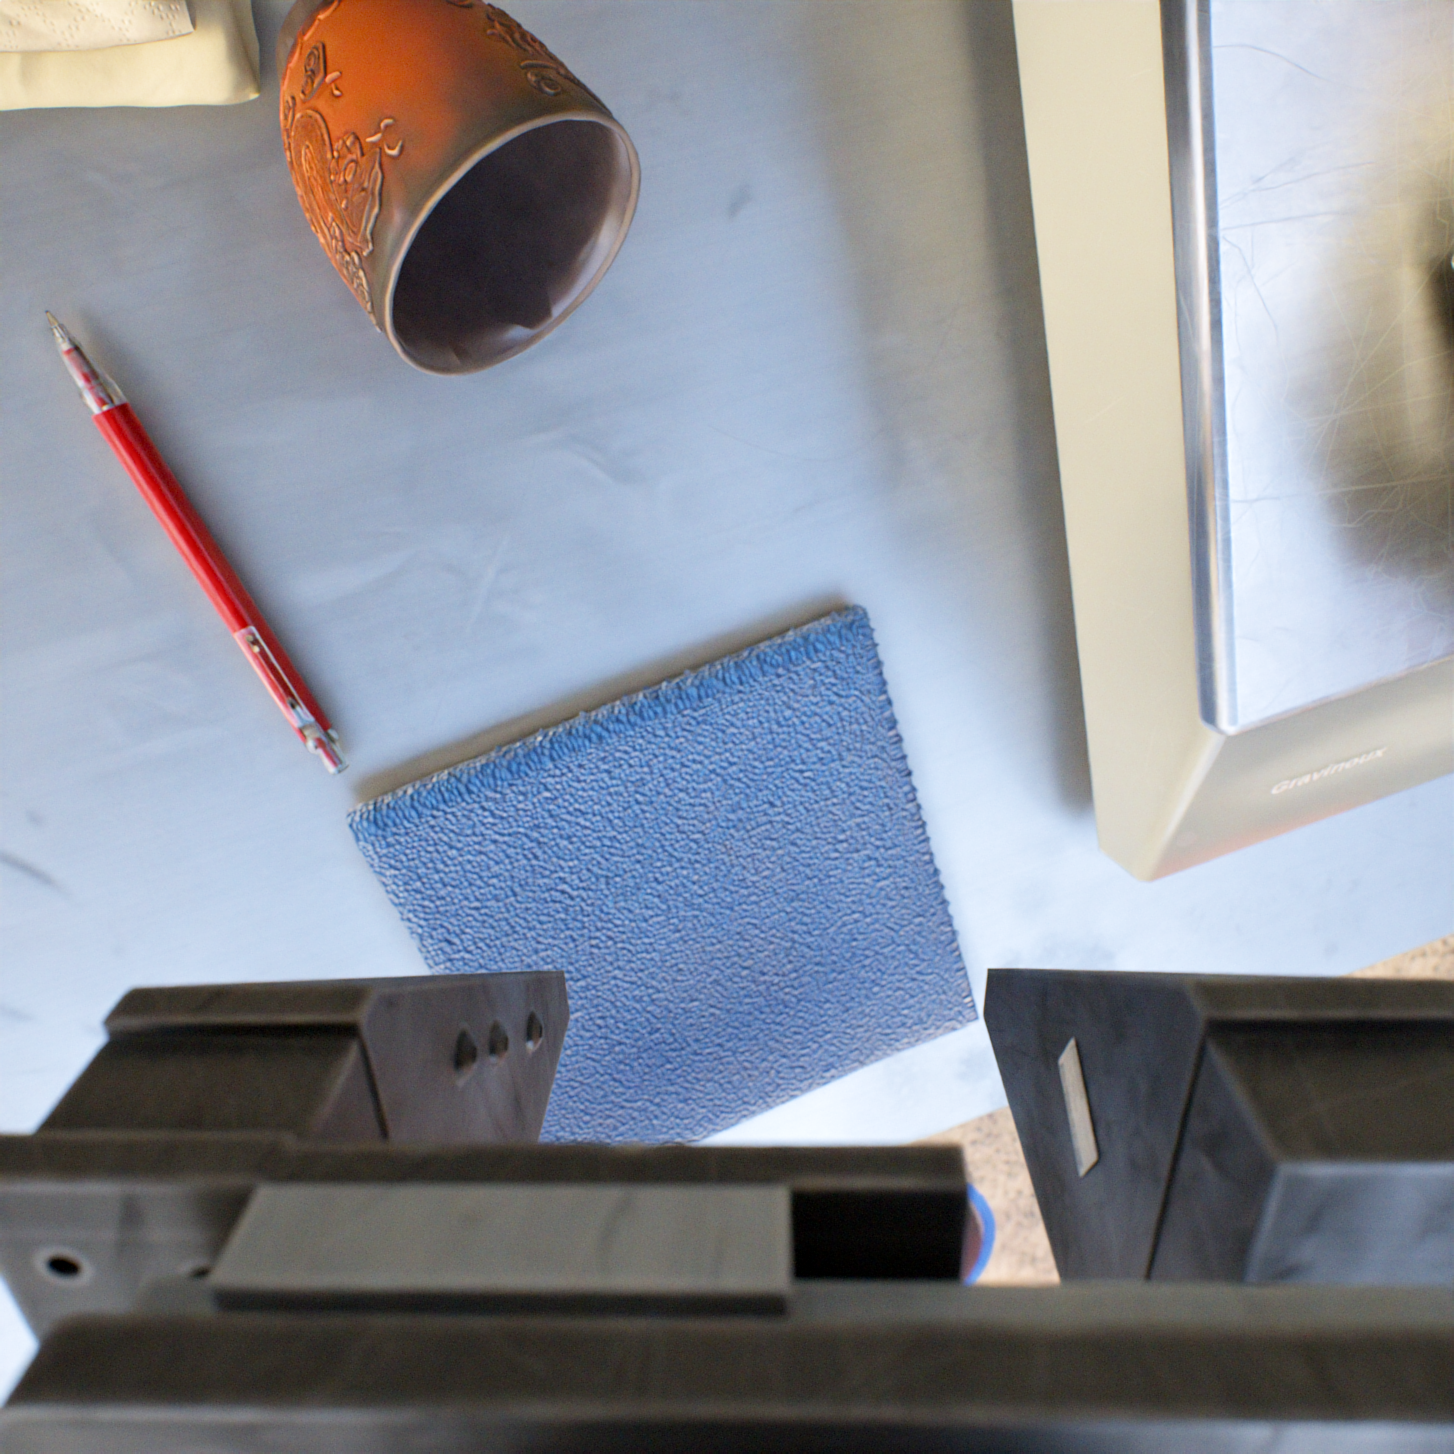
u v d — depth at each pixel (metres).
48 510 0.279
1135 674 0.320
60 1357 0.064
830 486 0.328
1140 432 0.280
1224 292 0.227
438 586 0.310
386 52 0.208
